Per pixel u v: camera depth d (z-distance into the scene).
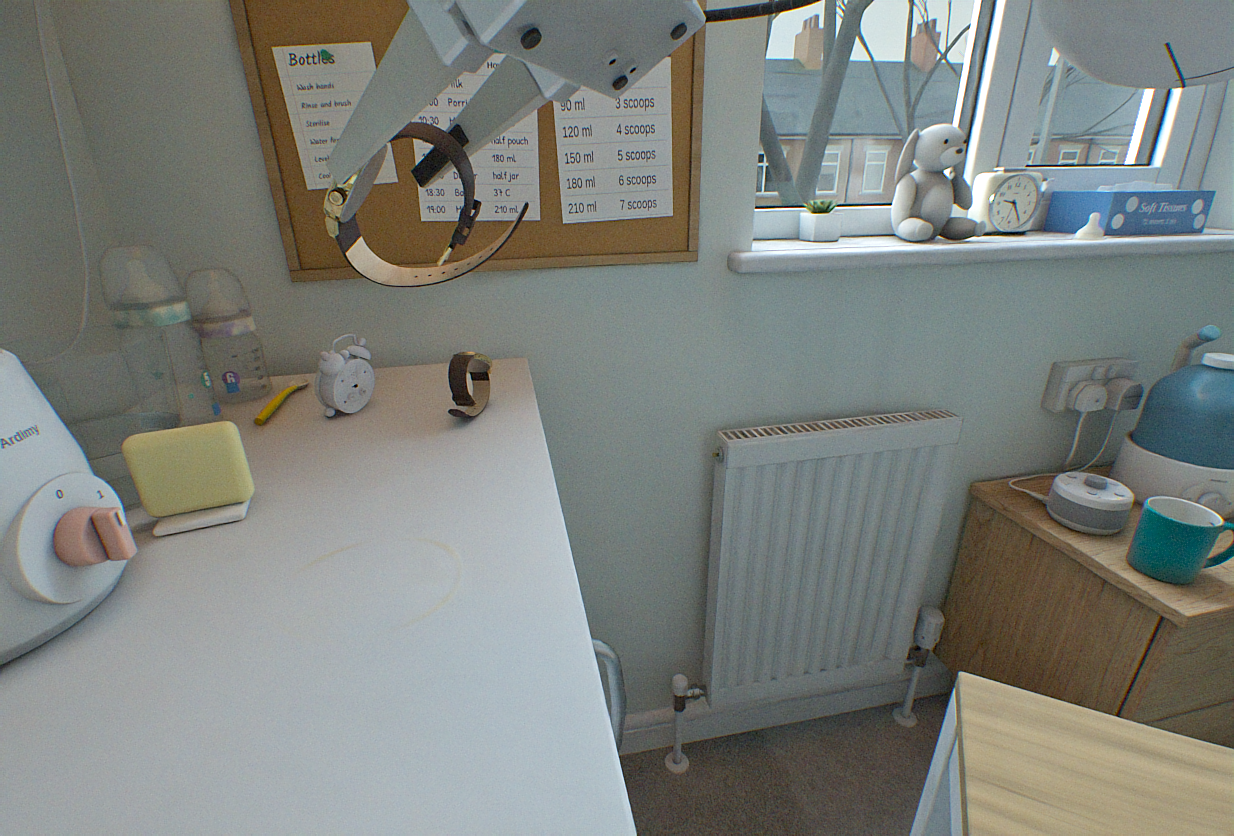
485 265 0.739
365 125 0.192
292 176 0.664
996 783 0.343
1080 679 0.866
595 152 0.715
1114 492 0.860
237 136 0.651
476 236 0.727
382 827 0.205
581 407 0.857
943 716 1.203
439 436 0.535
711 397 0.891
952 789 0.384
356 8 0.615
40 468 0.285
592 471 0.901
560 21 0.157
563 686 0.263
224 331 0.605
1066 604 0.879
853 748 1.141
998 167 1.000
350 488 0.445
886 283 0.872
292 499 0.431
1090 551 0.832
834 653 1.055
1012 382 0.988
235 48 0.620
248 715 0.251
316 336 0.750
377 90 0.185
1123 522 0.854
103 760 0.232
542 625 0.300
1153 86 0.149
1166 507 0.790
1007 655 0.998
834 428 0.877
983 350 0.951
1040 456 1.065
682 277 0.810
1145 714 0.795
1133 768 0.348
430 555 0.361
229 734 0.242
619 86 0.210
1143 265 0.946
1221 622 0.745
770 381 0.899
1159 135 1.053
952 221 0.902
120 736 0.242
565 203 0.731
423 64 0.172
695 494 0.954
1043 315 0.947
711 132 0.744
